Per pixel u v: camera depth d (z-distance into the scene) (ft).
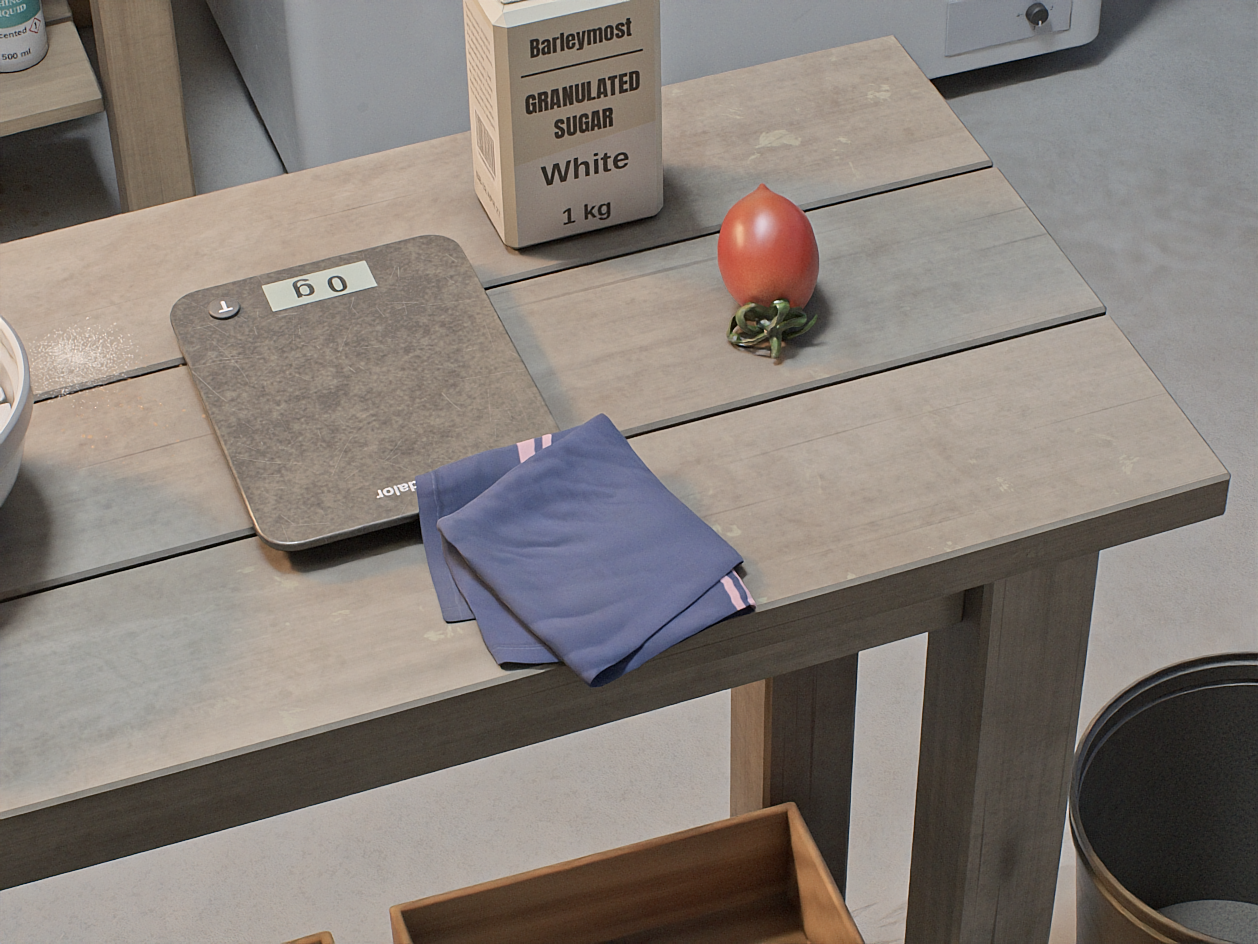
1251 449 9.473
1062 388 5.424
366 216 5.824
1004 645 5.518
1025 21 10.674
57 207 10.500
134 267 5.727
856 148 5.953
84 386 5.488
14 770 4.799
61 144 10.771
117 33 9.588
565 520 5.114
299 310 5.528
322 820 8.432
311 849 8.355
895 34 10.515
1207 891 8.113
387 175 5.918
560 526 5.108
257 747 4.837
